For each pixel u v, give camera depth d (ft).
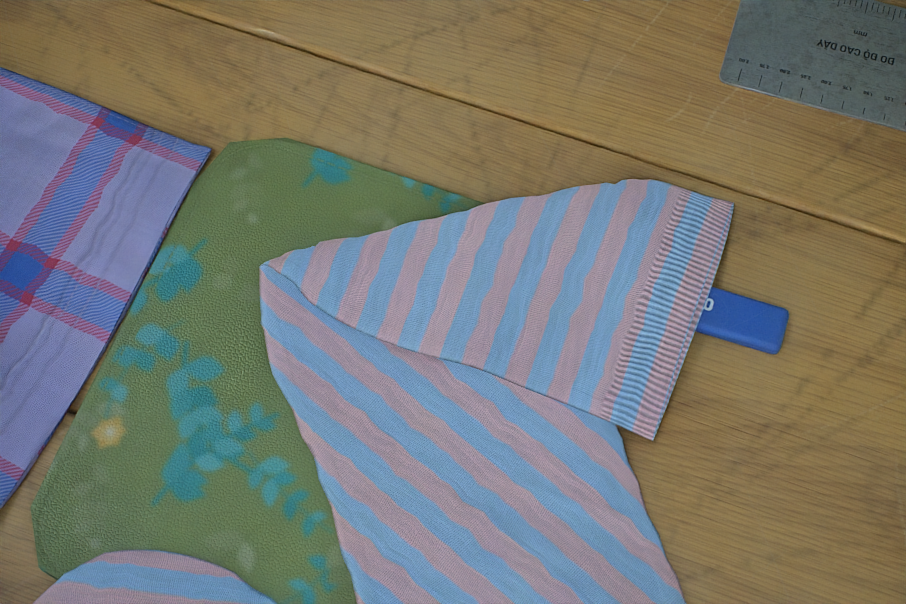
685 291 1.628
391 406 1.576
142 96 1.756
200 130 1.738
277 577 1.507
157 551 1.512
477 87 1.766
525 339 1.595
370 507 1.530
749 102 1.762
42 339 1.618
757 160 1.730
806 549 1.542
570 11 1.812
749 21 1.803
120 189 1.688
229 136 1.735
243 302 1.631
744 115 1.755
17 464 1.557
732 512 1.557
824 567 1.534
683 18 1.810
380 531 1.520
